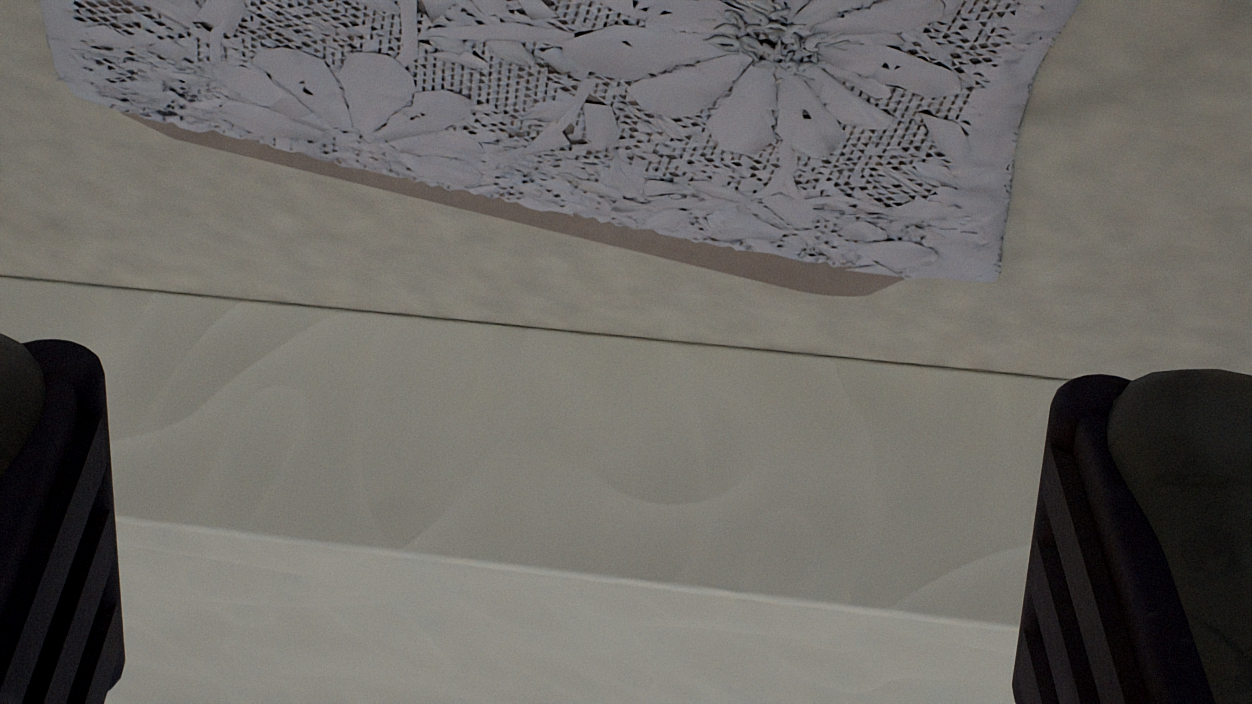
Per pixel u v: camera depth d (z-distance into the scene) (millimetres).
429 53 249
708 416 303
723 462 300
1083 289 275
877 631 295
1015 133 244
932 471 295
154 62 262
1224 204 252
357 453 309
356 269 307
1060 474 101
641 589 297
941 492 293
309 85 259
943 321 289
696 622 304
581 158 263
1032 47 229
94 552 101
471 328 314
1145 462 97
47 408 98
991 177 252
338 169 278
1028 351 292
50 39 264
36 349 101
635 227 276
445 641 332
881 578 290
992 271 271
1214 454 97
